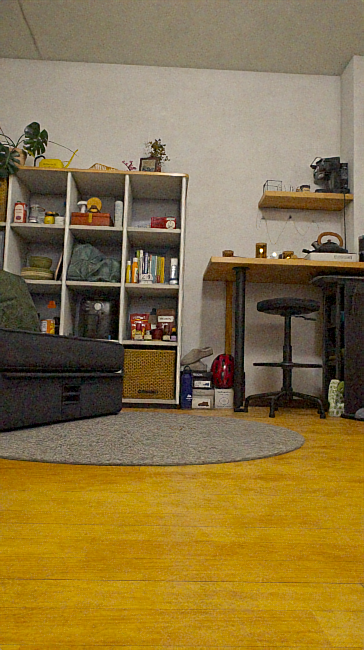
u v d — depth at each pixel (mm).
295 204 3309
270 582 550
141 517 775
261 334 3314
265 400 3260
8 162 2869
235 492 951
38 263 2959
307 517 801
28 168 2912
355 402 2695
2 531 691
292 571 582
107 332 2965
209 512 813
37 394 1753
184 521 761
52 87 3412
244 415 2589
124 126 3408
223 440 1586
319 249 2952
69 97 3410
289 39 3137
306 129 3462
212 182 3397
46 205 3313
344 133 3391
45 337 1787
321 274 2994
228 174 3407
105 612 472
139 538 679
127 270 2924
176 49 3269
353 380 2701
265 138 3443
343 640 435
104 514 784
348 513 831
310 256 2823
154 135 3411
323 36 3100
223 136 3431
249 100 3464
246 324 3316
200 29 3069
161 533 702
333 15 2915
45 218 2932
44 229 2952
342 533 726
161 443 1491
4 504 823
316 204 3297
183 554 626
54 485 963
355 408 2692
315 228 3398
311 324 3334
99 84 3428
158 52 3305
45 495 888
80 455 1252
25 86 3404
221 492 948
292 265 2766
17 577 544
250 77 3480
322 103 3485
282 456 1371
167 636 433
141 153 3395
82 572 562
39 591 512
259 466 1217
